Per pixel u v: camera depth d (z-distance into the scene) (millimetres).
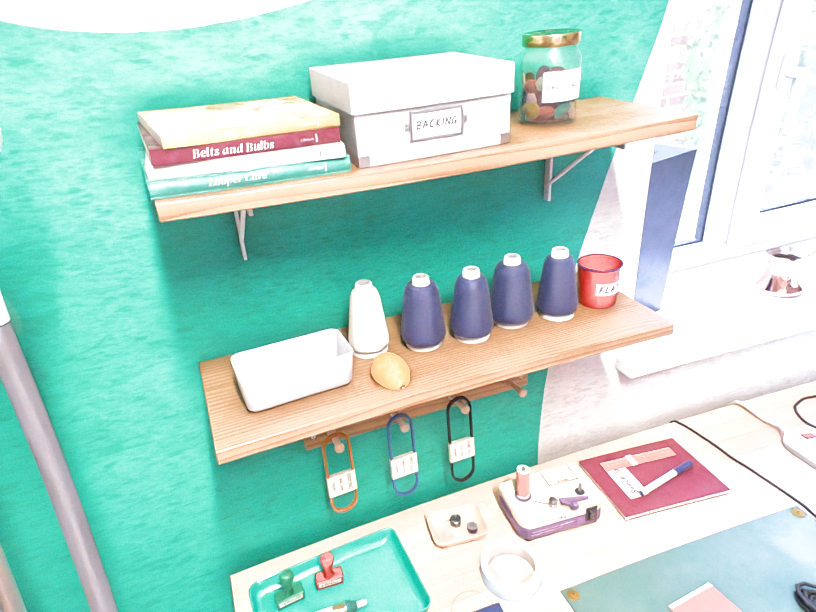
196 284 901
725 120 1510
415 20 870
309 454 1093
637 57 1023
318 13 822
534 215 1070
